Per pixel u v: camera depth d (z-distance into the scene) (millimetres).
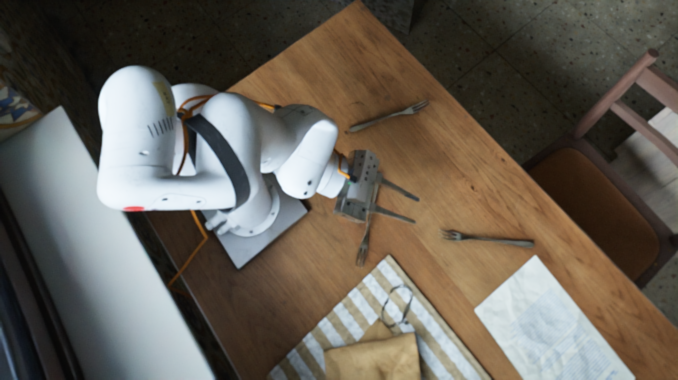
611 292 1140
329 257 1176
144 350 943
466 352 1084
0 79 1020
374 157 1062
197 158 737
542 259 1172
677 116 1586
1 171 1099
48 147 1122
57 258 1017
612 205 1498
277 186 1235
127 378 924
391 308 1123
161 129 698
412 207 1227
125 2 2389
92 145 1434
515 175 1262
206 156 724
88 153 1117
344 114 1338
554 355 1085
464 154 1287
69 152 1117
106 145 684
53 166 1103
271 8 2369
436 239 1193
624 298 1135
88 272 1004
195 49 2270
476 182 1254
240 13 2357
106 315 969
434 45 2271
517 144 2057
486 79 2192
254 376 1070
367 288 1142
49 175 1094
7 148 1122
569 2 2374
